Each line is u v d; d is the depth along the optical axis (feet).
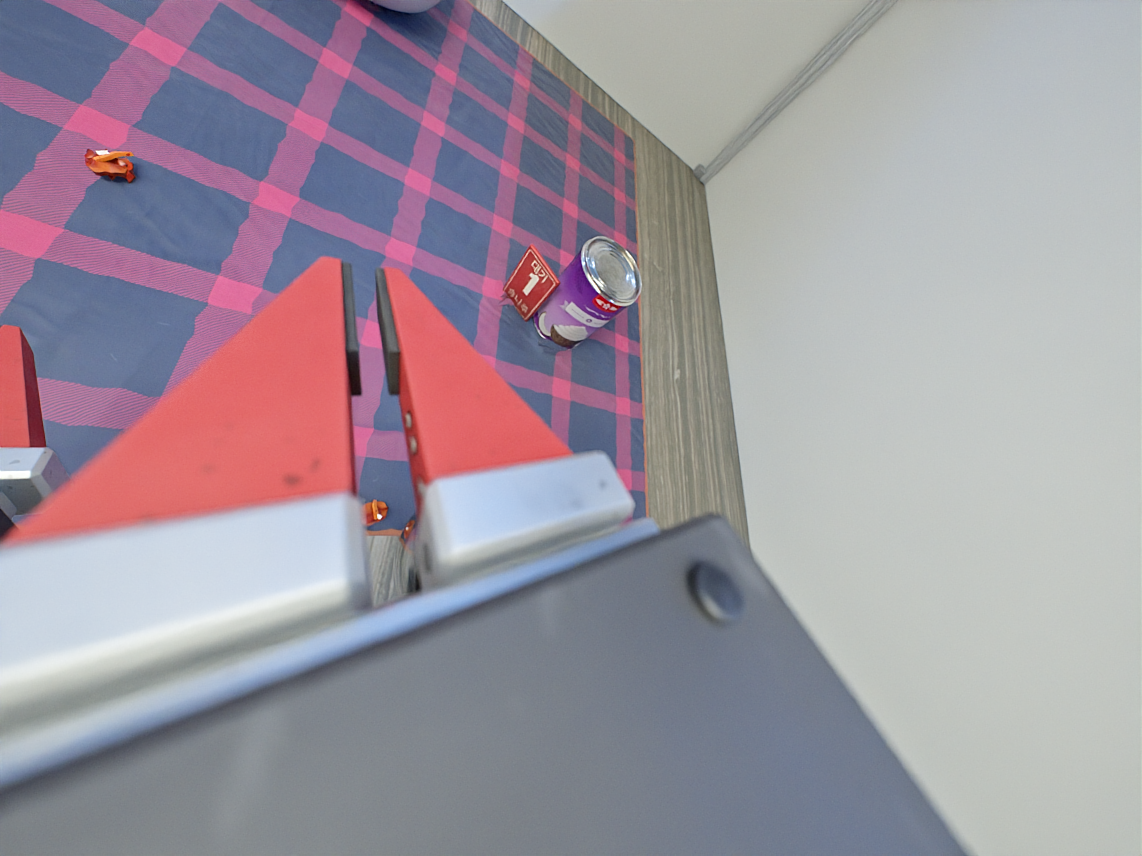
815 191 1.718
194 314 0.741
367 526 0.816
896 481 1.235
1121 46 0.999
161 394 0.683
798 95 1.917
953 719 1.019
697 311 1.936
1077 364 0.956
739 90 1.956
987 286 1.136
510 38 1.617
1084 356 0.949
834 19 1.669
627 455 1.347
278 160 0.914
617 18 1.700
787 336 1.694
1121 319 0.911
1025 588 0.956
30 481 0.328
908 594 1.152
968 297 1.170
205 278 0.767
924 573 1.130
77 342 0.640
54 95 0.708
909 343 1.281
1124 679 0.813
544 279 1.047
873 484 1.290
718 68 1.867
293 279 0.863
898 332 1.316
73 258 0.664
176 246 0.754
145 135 0.773
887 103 1.512
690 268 2.019
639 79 1.929
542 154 1.529
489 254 1.224
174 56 0.843
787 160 1.894
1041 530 0.952
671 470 1.471
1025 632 0.942
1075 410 0.944
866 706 1.186
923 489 1.171
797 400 1.591
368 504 0.806
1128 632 0.820
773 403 1.687
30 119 0.680
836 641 1.292
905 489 1.210
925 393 1.215
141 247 0.722
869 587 1.241
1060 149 1.060
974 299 1.156
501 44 1.568
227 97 0.885
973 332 1.143
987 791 0.944
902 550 1.186
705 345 1.890
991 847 0.921
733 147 2.192
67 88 0.721
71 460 0.601
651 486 1.380
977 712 0.984
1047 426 0.978
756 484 1.680
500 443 0.167
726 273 2.108
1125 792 0.786
